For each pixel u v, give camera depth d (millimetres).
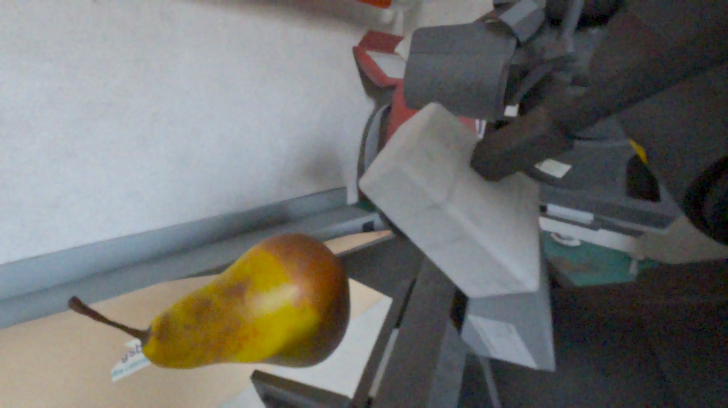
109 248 536
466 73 186
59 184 524
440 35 198
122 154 578
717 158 60
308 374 341
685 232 572
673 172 70
